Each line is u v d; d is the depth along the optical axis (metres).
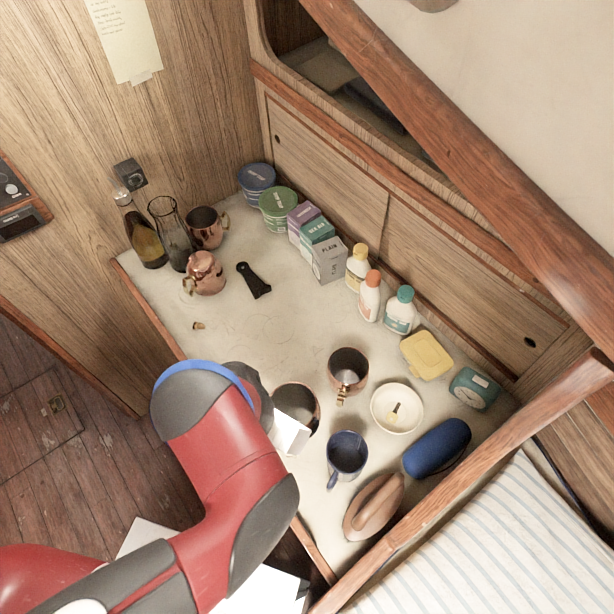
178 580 0.334
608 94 0.287
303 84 0.937
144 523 0.945
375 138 0.840
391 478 0.782
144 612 0.318
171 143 1.068
